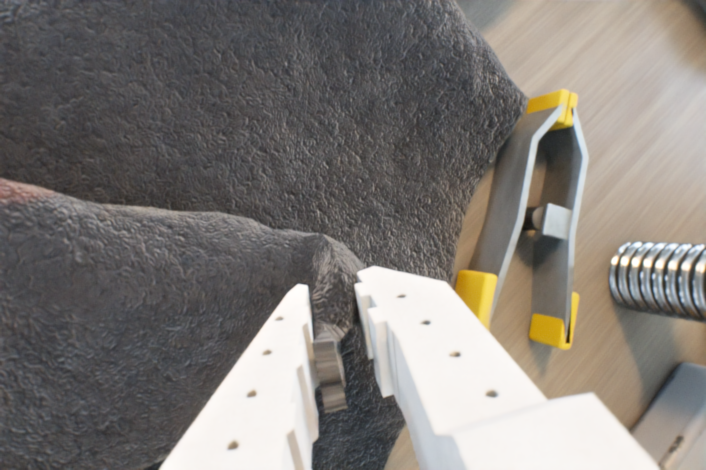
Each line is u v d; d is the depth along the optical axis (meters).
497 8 0.178
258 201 0.134
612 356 0.204
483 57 0.156
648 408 0.210
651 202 0.210
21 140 0.116
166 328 0.107
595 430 0.056
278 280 0.116
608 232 0.201
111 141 0.122
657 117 0.210
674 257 0.181
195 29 0.125
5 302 0.093
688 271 0.175
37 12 0.113
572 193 0.175
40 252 0.094
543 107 0.176
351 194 0.149
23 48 0.113
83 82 0.118
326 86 0.143
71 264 0.097
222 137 0.130
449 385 0.078
